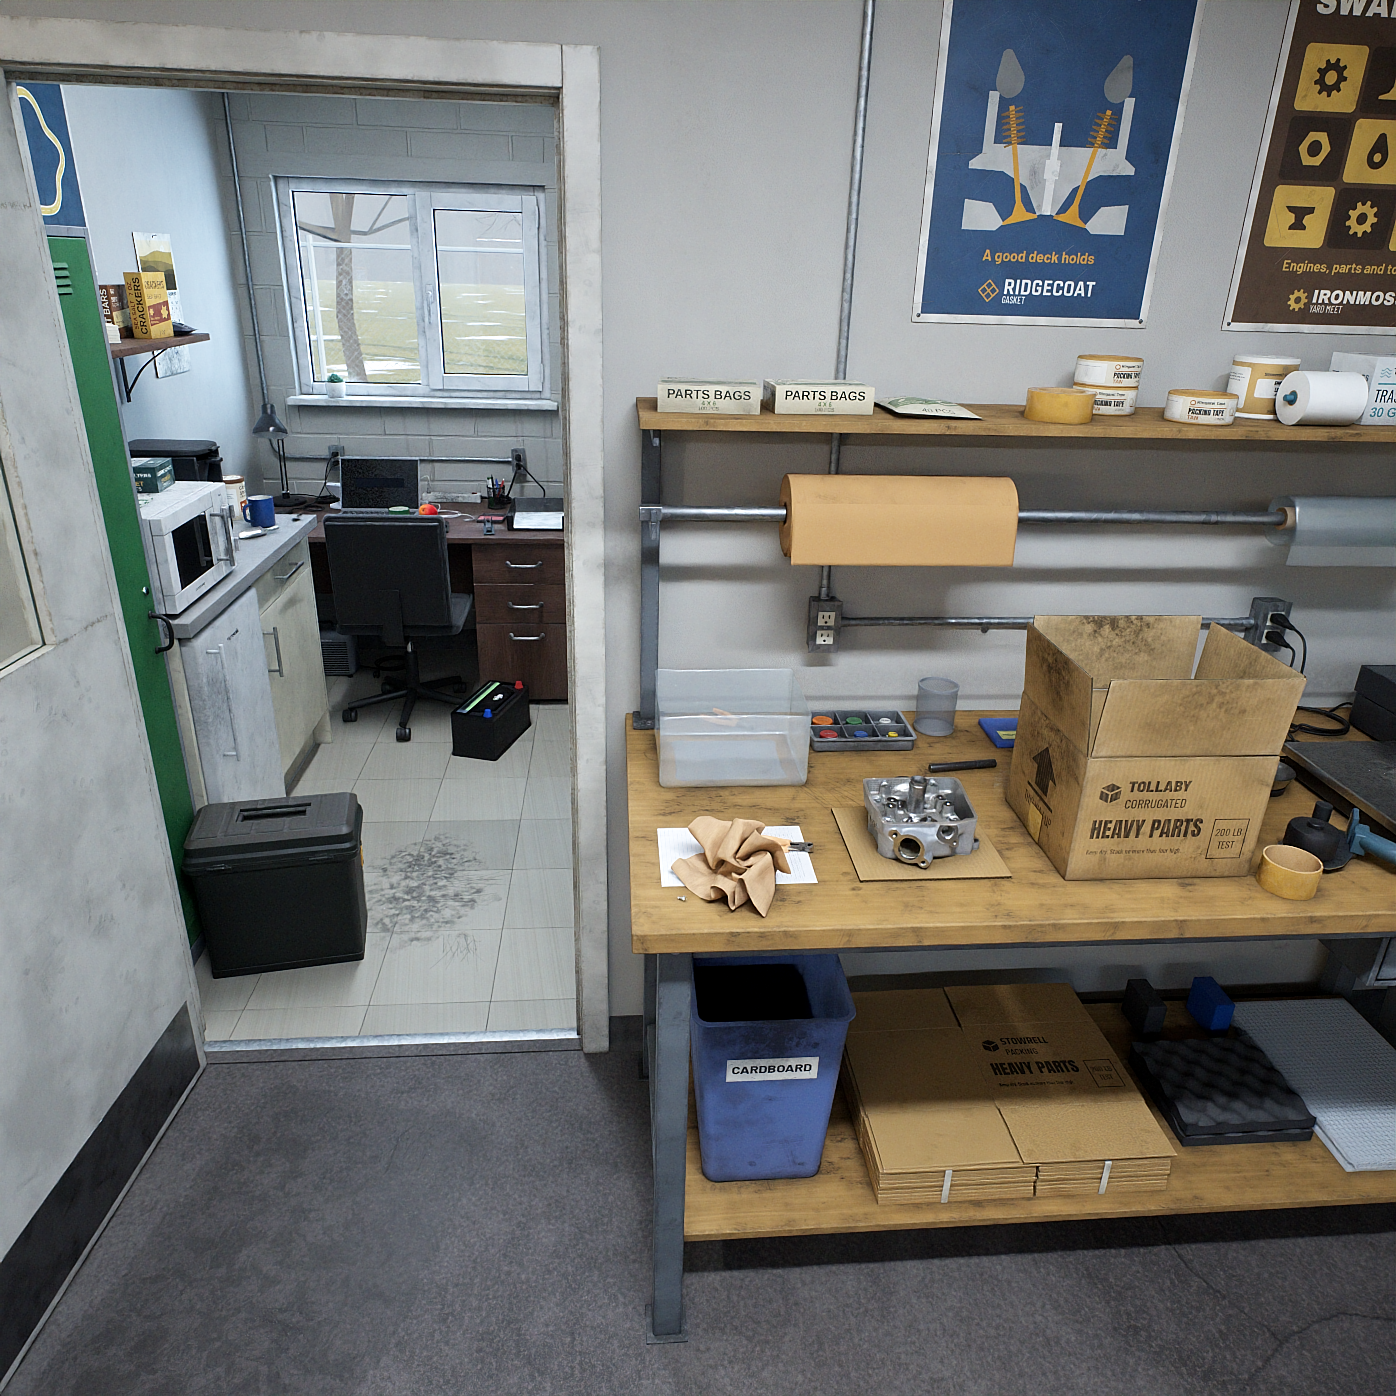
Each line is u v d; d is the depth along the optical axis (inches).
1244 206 71.98
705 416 64.43
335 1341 69.64
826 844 64.55
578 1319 71.60
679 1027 60.19
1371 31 68.24
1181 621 66.88
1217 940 61.47
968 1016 86.39
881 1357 69.75
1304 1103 80.36
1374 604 85.08
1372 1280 76.26
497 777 145.99
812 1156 73.82
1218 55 68.12
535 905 117.35
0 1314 65.15
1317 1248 78.65
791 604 80.61
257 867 99.58
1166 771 58.99
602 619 79.16
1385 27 68.22
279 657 125.66
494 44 63.87
